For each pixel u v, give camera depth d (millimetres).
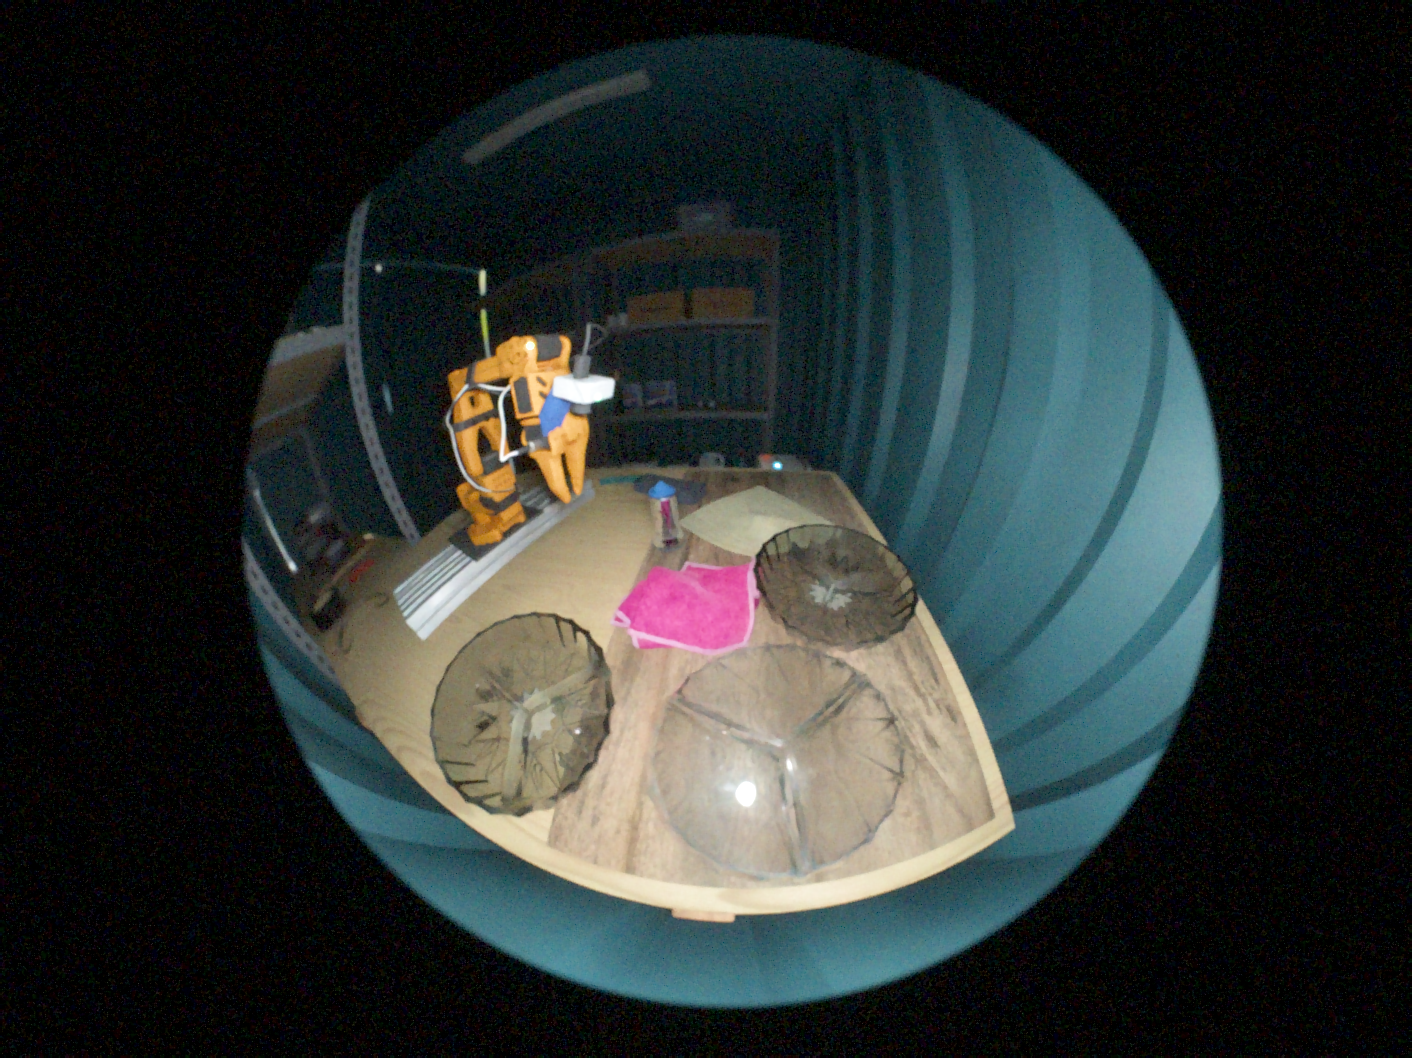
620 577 330
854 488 986
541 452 215
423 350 931
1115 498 113
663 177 836
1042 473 236
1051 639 184
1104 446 125
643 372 1887
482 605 260
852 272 742
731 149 602
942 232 260
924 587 532
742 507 484
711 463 1928
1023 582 279
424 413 1118
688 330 1594
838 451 1155
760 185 975
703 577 315
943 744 137
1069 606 166
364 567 282
